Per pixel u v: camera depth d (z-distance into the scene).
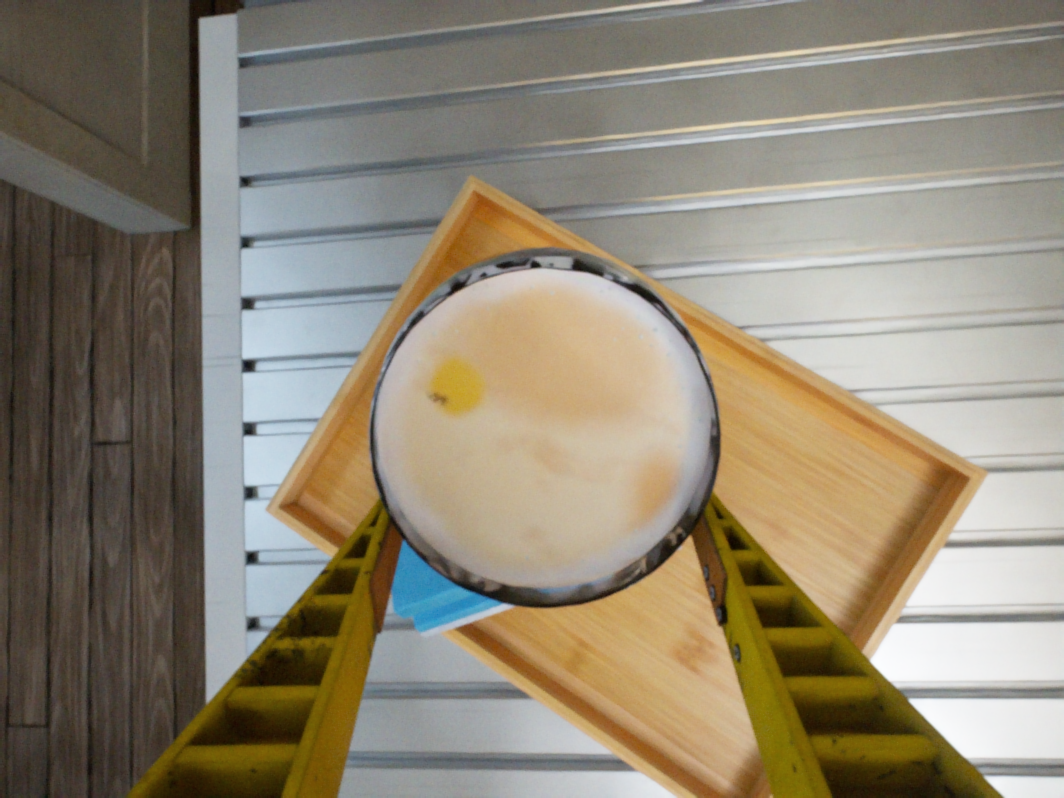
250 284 0.511
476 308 0.170
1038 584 0.430
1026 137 0.449
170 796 0.118
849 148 0.462
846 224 0.459
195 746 0.120
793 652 0.140
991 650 0.431
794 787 0.117
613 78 0.493
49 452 1.342
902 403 0.448
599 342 0.171
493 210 0.481
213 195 0.523
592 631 0.455
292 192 0.512
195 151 1.344
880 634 0.407
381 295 0.510
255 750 0.119
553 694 0.434
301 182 0.511
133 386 1.328
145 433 1.318
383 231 0.513
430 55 0.505
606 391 0.173
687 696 0.445
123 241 1.351
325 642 0.141
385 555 0.171
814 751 0.115
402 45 0.521
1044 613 0.440
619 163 0.482
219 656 0.499
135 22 1.223
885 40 0.464
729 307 0.466
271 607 0.493
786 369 0.424
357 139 0.508
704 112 0.476
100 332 1.344
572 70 0.490
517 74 0.495
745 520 0.447
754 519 0.447
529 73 0.494
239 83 0.523
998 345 0.442
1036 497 0.434
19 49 0.978
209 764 0.118
